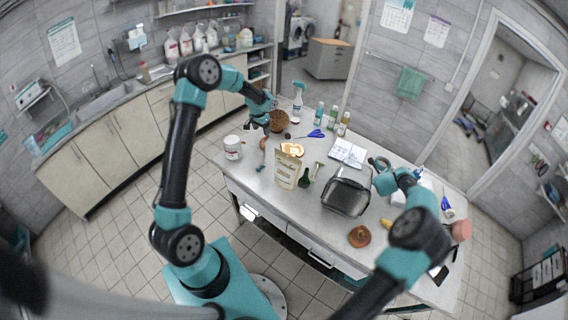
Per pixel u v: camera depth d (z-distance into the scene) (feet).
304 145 3.498
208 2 5.703
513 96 6.329
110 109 3.757
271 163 3.144
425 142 6.344
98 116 3.514
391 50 5.215
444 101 5.003
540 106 2.332
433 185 3.063
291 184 2.697
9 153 1.638
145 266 3.871
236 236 4.839
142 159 5.531
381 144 7.772
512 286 3.149
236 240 4.763
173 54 5.559
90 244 3.791
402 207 2.694
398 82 5.502
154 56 5.451
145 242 4.317
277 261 4.482
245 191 3.116
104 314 0.313
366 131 7.893
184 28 5.721
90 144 3.637
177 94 1.338
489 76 9.838
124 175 5.112
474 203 5.901
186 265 1.392
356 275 2.481
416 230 0.903
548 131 2.257
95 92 4.143
